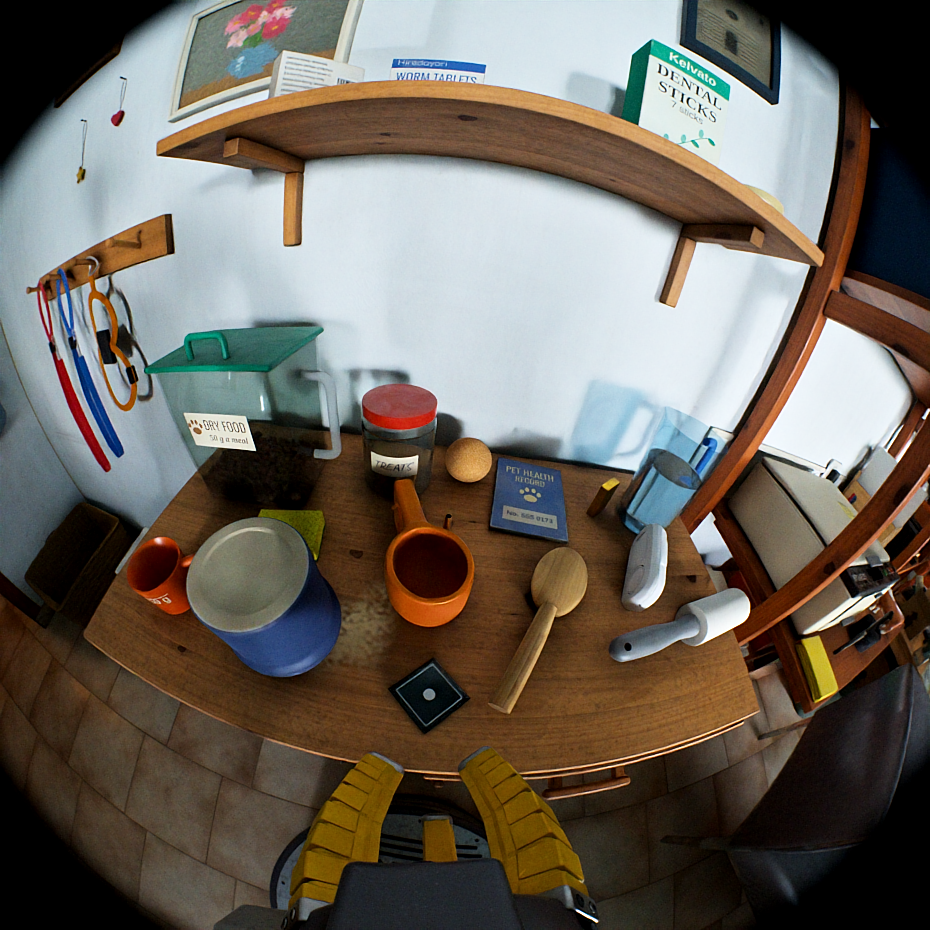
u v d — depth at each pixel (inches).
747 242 6.81
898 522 11.88
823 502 13.73
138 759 13.85
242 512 13.20
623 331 14.87
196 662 7.46
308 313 14.95
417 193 10.94
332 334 15.83
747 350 14.16
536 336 15.60
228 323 14.94
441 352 16.51
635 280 12.93
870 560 8.97
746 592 24.99
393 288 14.19
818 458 18.78
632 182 7.93
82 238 8.00
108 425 17.22
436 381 17.69
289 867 8.91
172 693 6.22
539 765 7.06
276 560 7.30
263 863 10.93
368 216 11.64
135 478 25.26
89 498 30.25
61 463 24.77
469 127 6.39
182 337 15.18
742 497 18.72
